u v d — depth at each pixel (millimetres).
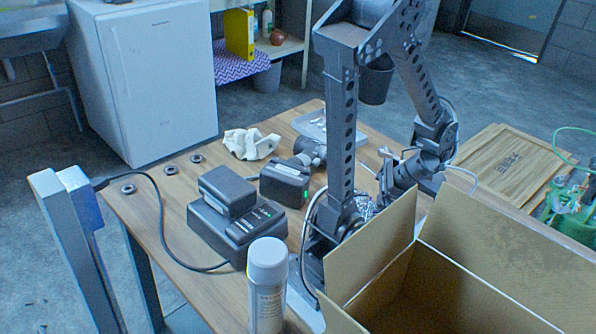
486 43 4308
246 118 2921
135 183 1087
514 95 3439
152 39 2053
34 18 1903
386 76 3014
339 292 631
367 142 1297
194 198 1056
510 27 4155
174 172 1119
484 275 702
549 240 625
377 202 955
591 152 2842
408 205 709
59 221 855
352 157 666
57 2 1957
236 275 880
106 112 2293
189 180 1108
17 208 2126
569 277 617
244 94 3186
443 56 3991
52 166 2398
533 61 4016
